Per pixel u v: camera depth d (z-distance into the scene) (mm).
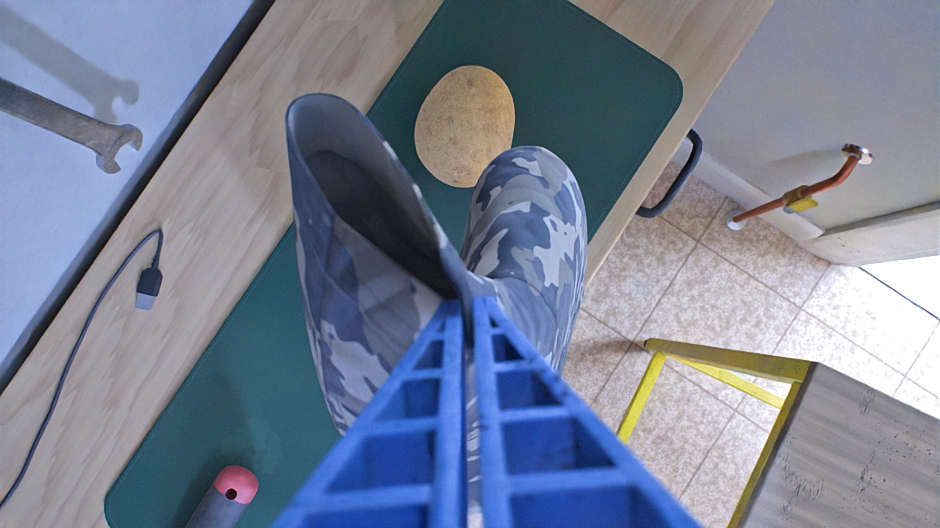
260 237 597
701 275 1491
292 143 173
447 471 80
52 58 454
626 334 1485
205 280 596
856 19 791
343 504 76
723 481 1465
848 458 701
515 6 603
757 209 1354
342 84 604
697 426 1472
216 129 603
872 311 1483
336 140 192
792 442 703
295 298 591
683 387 1477
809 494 700
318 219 170
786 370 768
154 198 600
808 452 702
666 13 605
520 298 237
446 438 87
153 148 618
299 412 585
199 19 567
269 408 585
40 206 530
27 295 581
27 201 513
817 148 1110
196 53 591
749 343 1481
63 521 585
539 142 596
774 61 963
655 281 1491
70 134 455
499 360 123
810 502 699
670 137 599
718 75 602
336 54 606
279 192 599
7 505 586
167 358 592
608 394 1478
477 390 100
